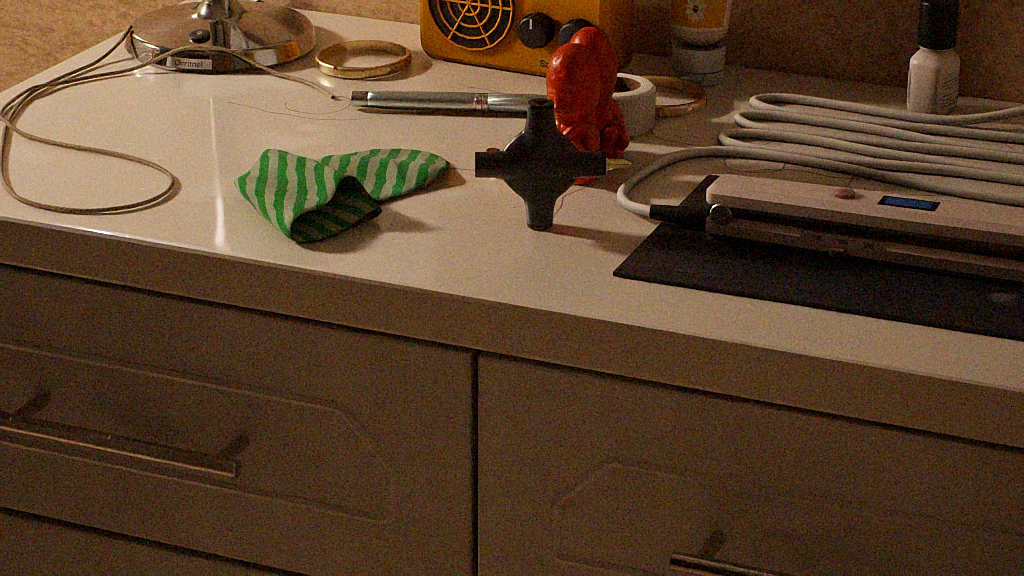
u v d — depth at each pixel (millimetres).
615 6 1547
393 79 1573
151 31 1611
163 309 1332
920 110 1508
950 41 1494
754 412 1210
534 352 1243
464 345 1259
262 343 1314
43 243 1343
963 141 1469
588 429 1252
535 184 1319
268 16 1633
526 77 1578
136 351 1349
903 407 1172
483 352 1265
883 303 1233
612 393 1238
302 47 1610
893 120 1504
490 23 1577
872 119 1487
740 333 1205
